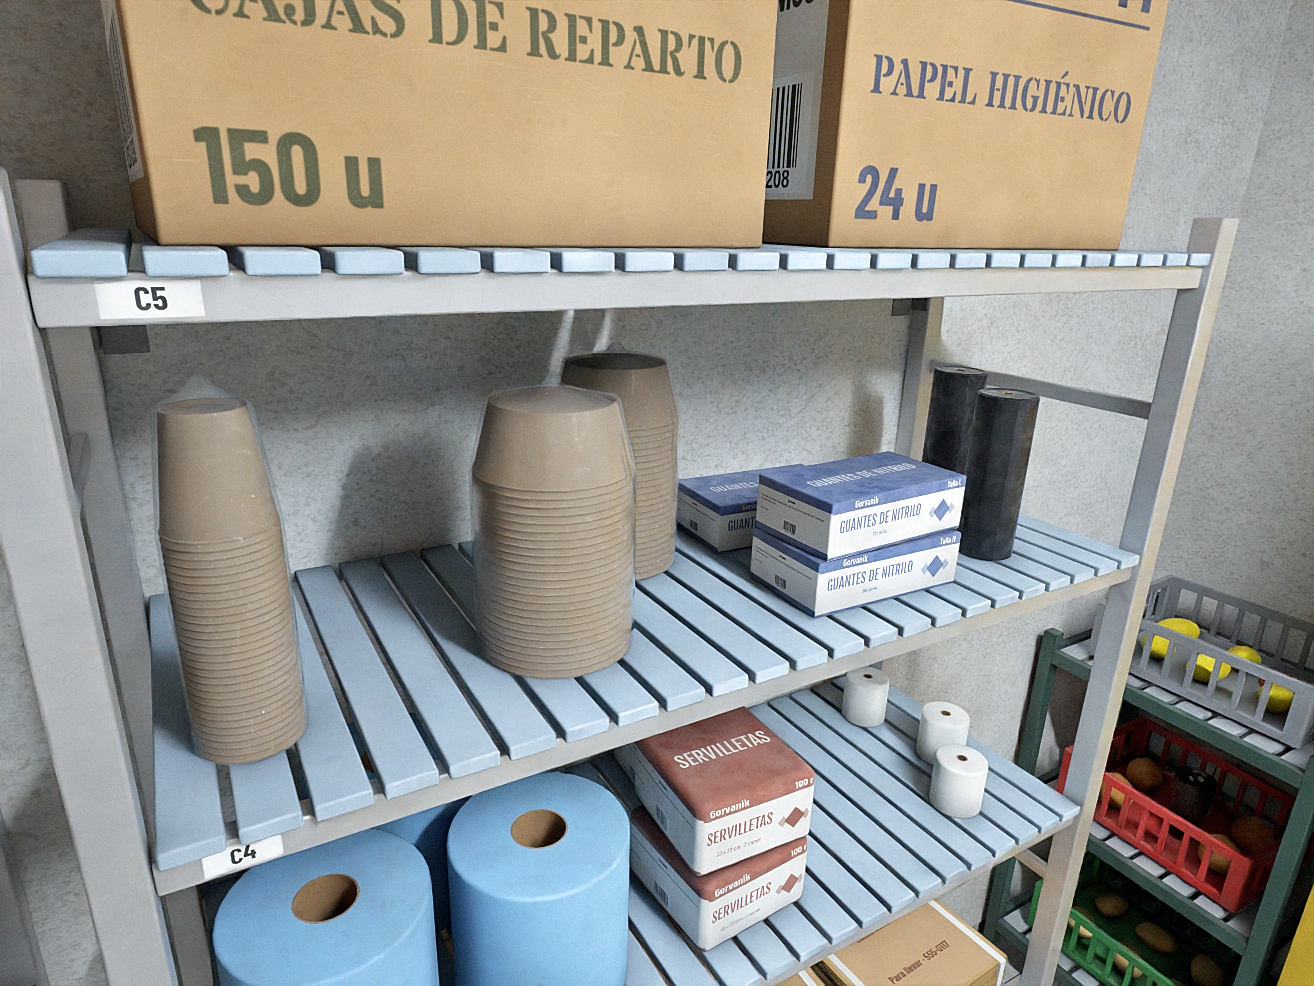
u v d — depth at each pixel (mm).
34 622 464
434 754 975
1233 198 1741
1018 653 1838
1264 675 1508
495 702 718
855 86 735
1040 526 1175
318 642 1014
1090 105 879
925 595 947
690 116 644
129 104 503
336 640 813
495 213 585
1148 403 1069
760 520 949
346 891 800
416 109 536
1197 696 1614
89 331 775
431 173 553
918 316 1349
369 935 730
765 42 660
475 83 551
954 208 832
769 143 832
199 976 1024
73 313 439
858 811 1188
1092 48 856
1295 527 1766
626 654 802
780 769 958
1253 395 1799
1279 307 1734
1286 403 1748
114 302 446
